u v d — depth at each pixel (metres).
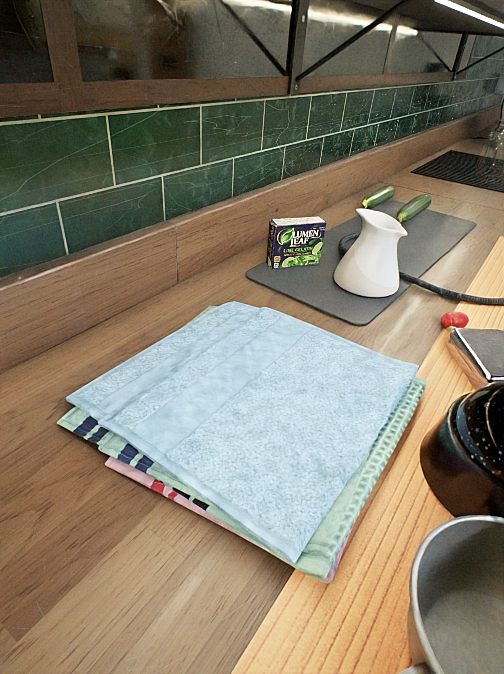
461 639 0.266
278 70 0.649
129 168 0.493
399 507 0.341
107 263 0.494
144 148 0.500
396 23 0.920
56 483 0.337
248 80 0.600
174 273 0.600
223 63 0.550
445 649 0.261
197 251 0.624
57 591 0.274
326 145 0.874
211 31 0.514
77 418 0.383
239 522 0.298
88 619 0.262
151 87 0.473
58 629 0.257
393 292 0.621
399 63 1.018
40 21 0.360
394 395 0.409
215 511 0.313
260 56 0.603
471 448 0.325
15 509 0.317
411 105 1.206
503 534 0.277
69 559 0.290
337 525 0.298
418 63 1.122
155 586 0.280
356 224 0.864
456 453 0.333
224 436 0.357
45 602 0.268
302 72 0.703
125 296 0.539
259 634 0.261
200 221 0.604
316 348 0.470
